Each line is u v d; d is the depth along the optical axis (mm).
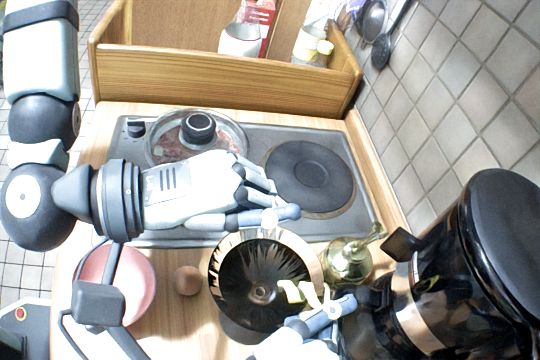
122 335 119
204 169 224
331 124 768
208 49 1646
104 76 505
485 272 192
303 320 204
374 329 331
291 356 176
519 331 189
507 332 194
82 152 452
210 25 1535
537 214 248
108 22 492
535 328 175
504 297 182
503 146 411
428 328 247
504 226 217
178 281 360
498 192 243
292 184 585
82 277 313
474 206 222
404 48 614
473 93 459
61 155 187
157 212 205
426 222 550
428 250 258
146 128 538
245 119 664
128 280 363
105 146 479
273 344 180
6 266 794
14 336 514
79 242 364
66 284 320
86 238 373
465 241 210
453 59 495
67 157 201
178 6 1390
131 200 193
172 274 405
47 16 150
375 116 708
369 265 484
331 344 195
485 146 441
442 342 240
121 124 516
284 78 659
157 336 343
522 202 249
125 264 365
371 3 708
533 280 192
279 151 625
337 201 602
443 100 518
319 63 902
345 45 772
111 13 508
